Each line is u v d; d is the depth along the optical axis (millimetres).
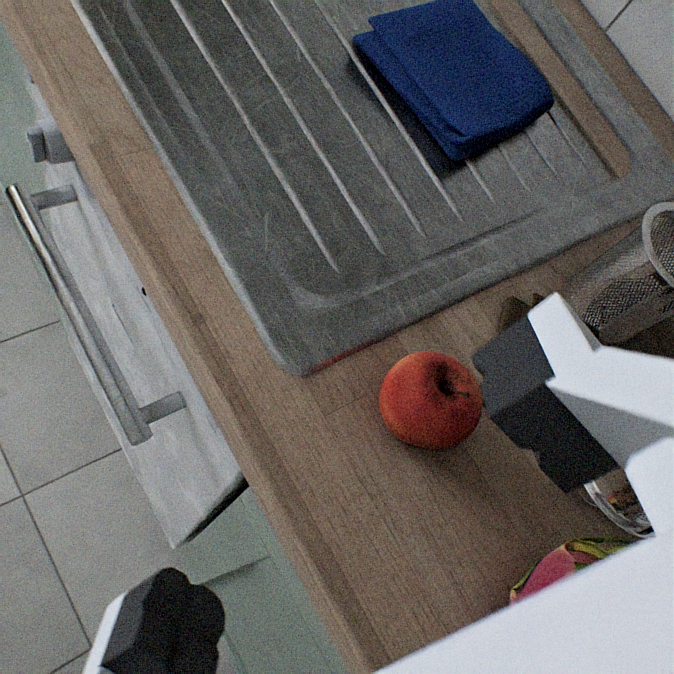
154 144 465
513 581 426
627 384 63
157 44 509
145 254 431
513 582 426
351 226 502
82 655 1091
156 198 450
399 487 425
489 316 507
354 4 606
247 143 500
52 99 466
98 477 1209
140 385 754
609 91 676
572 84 664
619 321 501
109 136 457
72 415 1237
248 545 631
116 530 1184
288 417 419
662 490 52
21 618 1084
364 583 393
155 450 845
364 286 481
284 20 565
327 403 432
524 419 77
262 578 671
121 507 1202
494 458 458
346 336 453
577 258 566
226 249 448
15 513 1141
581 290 551
